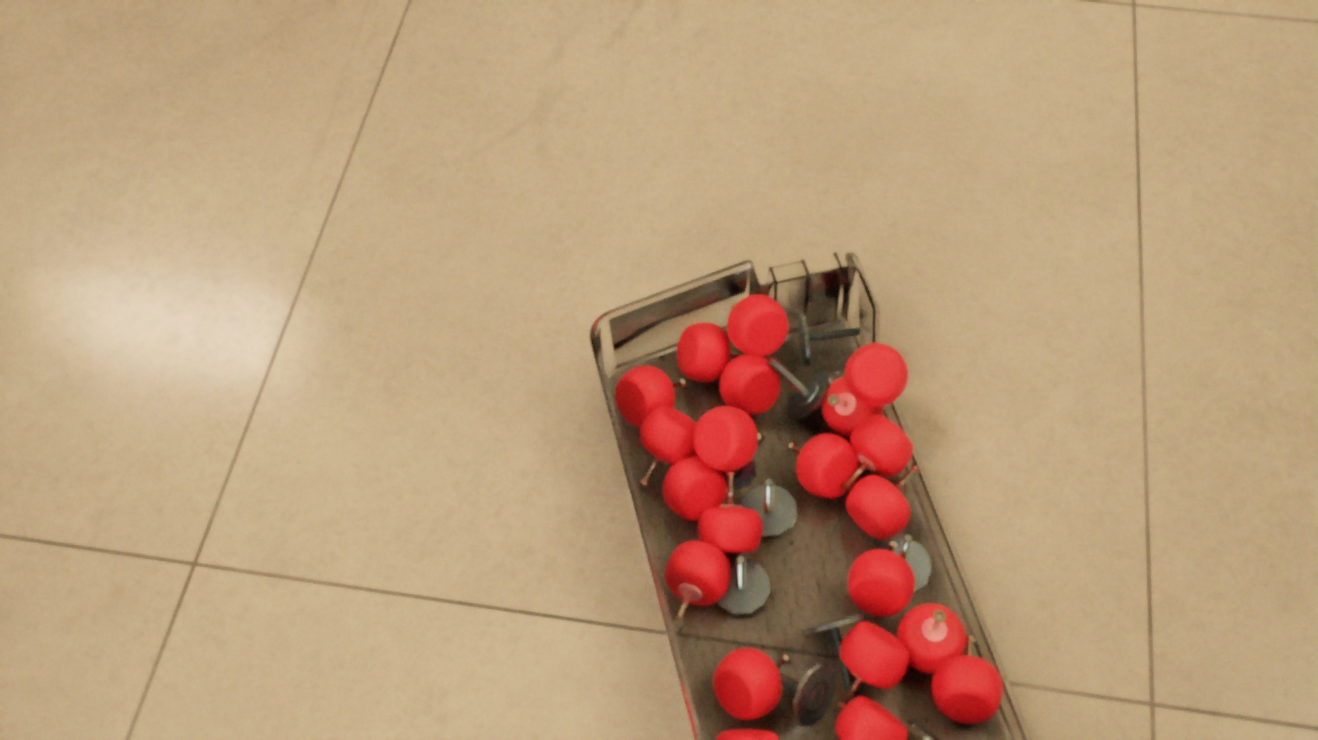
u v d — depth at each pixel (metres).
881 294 1.001
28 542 0.908
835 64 1.128
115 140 1.102
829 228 1.035
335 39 1.158
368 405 0.960
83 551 0.903
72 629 0.874
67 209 1.063
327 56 1.147
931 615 0.829
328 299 1.011
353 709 0.841
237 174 1.079
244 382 0.973
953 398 0.951
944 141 1.080
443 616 0.873
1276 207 1.036
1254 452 0.923
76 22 1.177
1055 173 1.060
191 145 1.097
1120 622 0.860
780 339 0.924
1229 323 0.980
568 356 0.978
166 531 0.910
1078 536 0.892
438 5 1.178
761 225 1.039
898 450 0.874
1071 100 1.100
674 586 0.850
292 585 0.887
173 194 1.069
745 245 1.029
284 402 0.963
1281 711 0.826
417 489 0.923
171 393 0.969
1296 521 0.894
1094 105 1.097
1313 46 1.127
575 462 0.931
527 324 0.994
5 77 1.143
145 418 0.958
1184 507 0.902
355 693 0.846
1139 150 1.070
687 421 0.903
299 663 0.858
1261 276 1.002
